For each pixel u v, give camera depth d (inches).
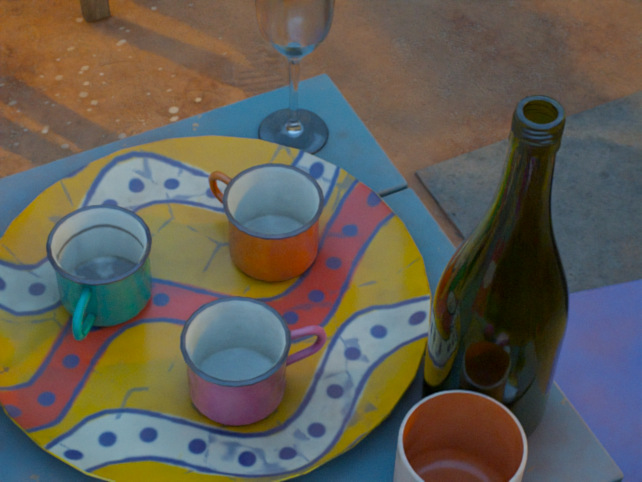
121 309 38.44
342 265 40.78
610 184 83.01
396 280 40.23
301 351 37.50
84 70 89.07
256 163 43.09
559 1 94.77
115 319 38.65
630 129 86.17
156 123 86.01
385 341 38.97
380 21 92.95
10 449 36.49
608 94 88.70
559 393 38.08
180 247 41.10
